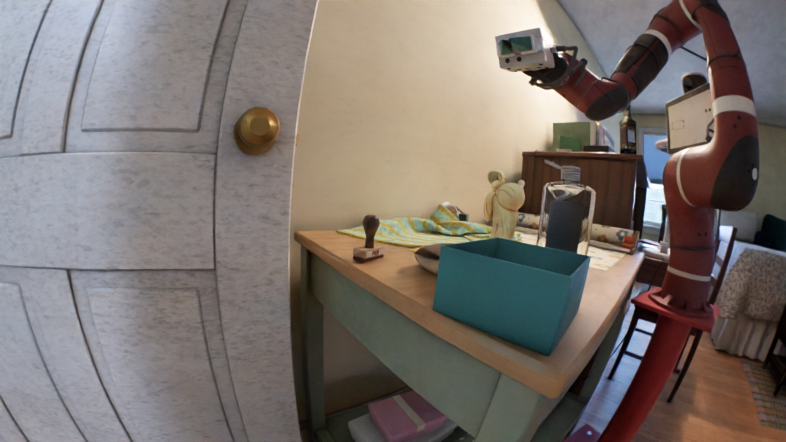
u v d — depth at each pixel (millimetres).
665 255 586
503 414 173
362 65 633
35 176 161
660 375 396
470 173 917
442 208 763
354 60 618
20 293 149
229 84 305
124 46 208
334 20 566
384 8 633
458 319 214
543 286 162
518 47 320
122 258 258
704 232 349
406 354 293
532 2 1095
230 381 365
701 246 352
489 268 194
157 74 249
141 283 281
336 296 446
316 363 586
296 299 633
